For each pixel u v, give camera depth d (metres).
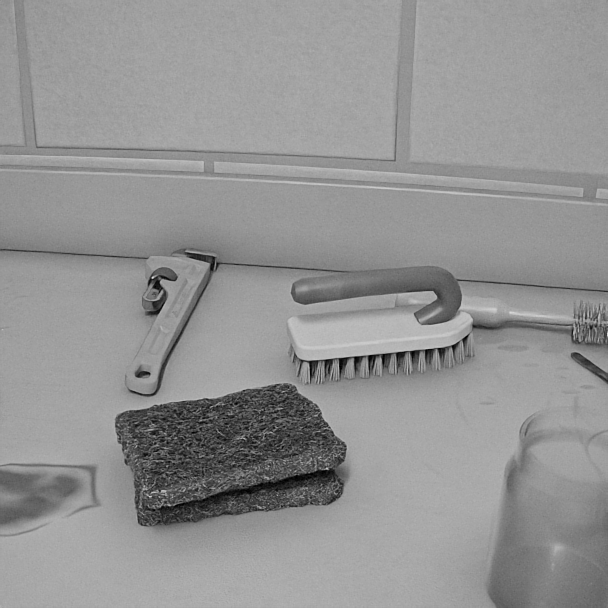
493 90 0.848
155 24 0.860
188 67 0.877
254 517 0.586
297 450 0.575
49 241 0.968
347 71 0.858
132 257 0.964
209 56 0.869
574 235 0.883
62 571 0.532
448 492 0.612
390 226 0.907
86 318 0.837
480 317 0.814
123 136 0.921
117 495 0.602
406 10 0.824
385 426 0.684
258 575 0.536
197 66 0.875
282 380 0.743
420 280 0.733
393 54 0.844
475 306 0.814
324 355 0.723
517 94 0.847
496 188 0.895
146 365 0.735
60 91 0.906
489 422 0.690
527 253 0.900
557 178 0.882
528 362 0.775
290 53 0.857
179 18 0.854
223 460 0.562
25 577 0.526
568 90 0.837
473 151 0.880
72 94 0.906
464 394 0.727
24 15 0.873
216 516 0.585
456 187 0.892
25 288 0.894
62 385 0.729
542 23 0.810
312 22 0.839
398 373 0.756
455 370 0.761
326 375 0.751
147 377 0.743
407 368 0.751
